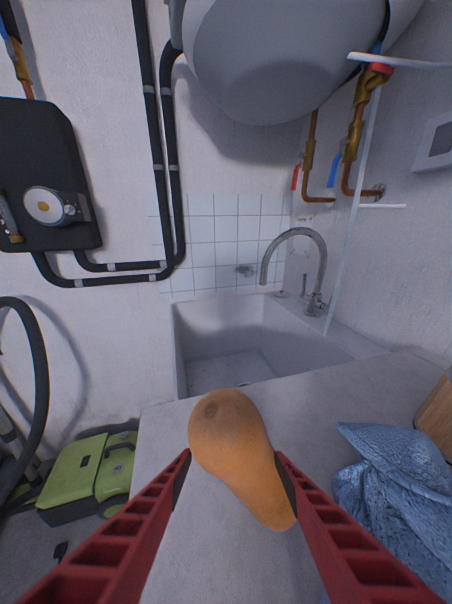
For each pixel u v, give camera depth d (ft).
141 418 0.927
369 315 1.768
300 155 1.752
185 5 1.010
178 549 0.551
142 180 2.135
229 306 2.909
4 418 2.493
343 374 1.168
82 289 2.426
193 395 2.439
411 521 0.469
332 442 0.810
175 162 1.994
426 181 1.279
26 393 2.794
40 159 1.636
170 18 1.131
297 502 0.309
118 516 0.250
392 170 1.459
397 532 0.488
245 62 1.059
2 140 1.539
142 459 0.764
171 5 1.036
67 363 2.767
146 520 0.243
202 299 2.772
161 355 3.110
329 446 0.796
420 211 1.327
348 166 1.408
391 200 1.489
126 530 0.243
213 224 2.482
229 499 0.648
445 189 1.197
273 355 2.801
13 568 2.311
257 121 1.618
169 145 1.928
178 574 0.511
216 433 0.397
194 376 2.743
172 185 2.073
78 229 1.897
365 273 1.758
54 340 2.592
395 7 0.955
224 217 2.481
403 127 1.364
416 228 1.359
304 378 1.144
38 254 1.995
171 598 0.479
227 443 0.385
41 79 1.674
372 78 1.171
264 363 2.970
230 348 3.184
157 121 1.846
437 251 1.266
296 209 2.582
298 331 2.202
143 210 2.251
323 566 0.222
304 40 0.955
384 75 1.124
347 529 0.231
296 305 2.511
